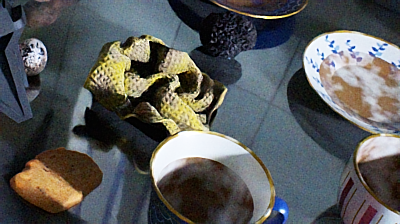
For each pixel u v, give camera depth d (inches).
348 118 26.13
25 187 21.04
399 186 24.14
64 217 20.89
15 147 22.31
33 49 23.97
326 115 27.13
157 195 18.98
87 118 23.96
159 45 26.49
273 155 24.87
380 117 27.43
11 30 17.55
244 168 21.04
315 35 30.79
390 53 30.01
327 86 27.77
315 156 25.36
